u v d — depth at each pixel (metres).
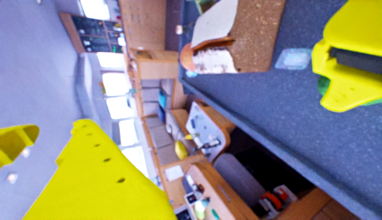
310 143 0.178
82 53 2.983
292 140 0.198
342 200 0.150
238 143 1.592
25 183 1.016
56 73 1.899
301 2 0.156
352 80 0.060
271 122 0.222
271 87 0.210
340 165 0.156
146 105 2.921
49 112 1.535
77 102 2.414
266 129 0.234
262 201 0.825
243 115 0.275
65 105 1.952
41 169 1.209
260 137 0.232
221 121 1.512
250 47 0.173
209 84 0.362
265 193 0.886
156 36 2.992
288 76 0.185
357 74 0.058
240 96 0.271
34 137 0.055
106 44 2.953
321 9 0.143
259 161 1.180
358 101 0.068
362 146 0.137
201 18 0.210
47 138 1.395
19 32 1.347
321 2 0.142
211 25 0.183
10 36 1.220
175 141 2.681
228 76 0.290
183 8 0.374
